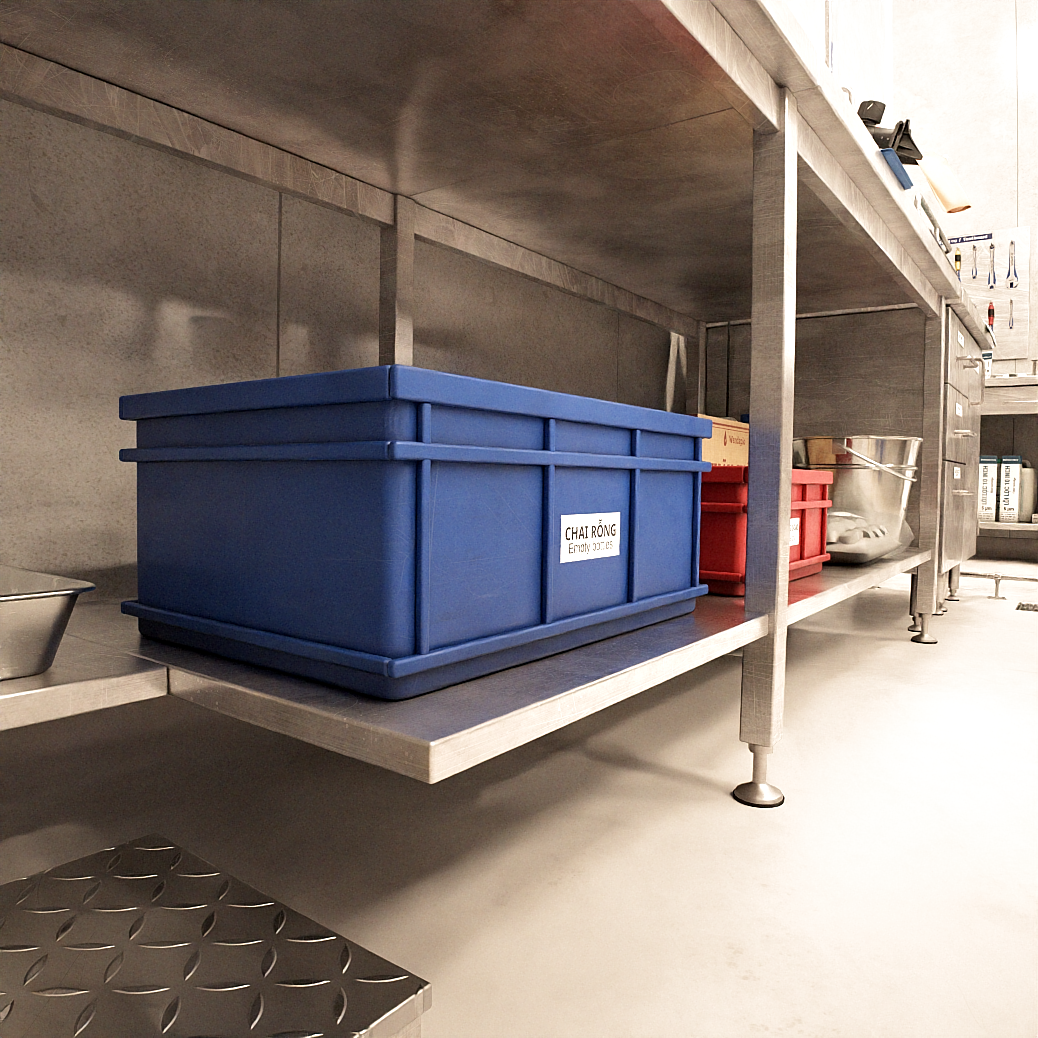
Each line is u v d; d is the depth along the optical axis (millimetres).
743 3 704
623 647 701
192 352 1069
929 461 1817
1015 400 3643
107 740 986
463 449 543
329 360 1263
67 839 776
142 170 997
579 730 1171
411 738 449
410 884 712
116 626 753
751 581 899
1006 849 780
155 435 679
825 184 1016
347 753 482
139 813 845
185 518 653
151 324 1019
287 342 1195
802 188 1163
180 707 1072
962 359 1972
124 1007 386
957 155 4189
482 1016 532
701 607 930
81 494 956
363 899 684
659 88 872
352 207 1156
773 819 860
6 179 867
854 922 651
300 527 562
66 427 938
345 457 520
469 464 561
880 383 1987
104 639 693
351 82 867
